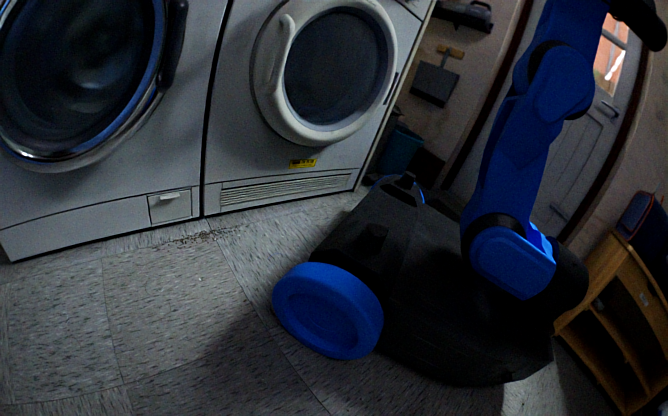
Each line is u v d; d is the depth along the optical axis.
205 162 0.515
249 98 0.483
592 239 0.710
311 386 0.375
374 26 0.502
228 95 0.447
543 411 0.367
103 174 0.348
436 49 1.108
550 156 0.955
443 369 0.389
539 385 0.448
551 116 0.249
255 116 0.524
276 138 0.605
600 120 0.656
